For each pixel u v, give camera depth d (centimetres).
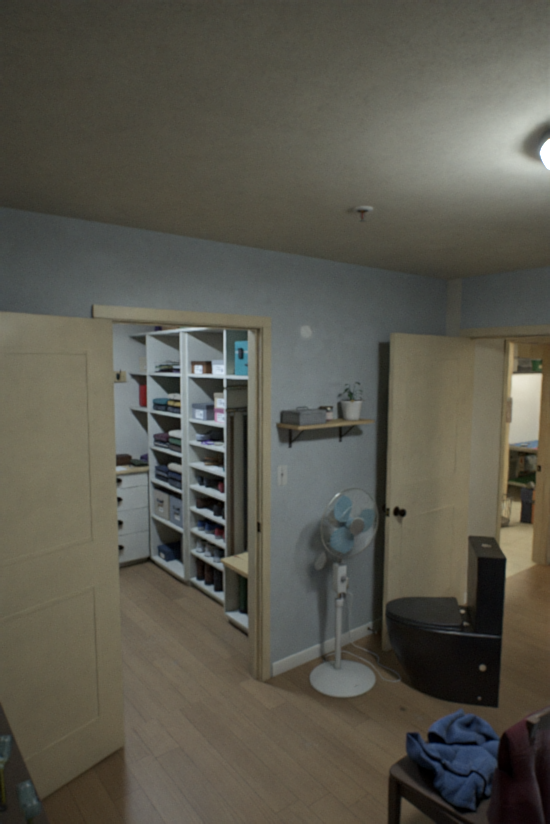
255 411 295.7
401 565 342.0
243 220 228.3
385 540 334.7
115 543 243.3
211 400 437.9
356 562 351.0
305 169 167.8
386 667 323.4
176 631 367.2
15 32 97.5
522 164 161.7
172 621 381.5
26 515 208.8
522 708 284.8
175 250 254.6
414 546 350.0
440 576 372.9
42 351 209.4
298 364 306.9
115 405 501.7
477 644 284.1
